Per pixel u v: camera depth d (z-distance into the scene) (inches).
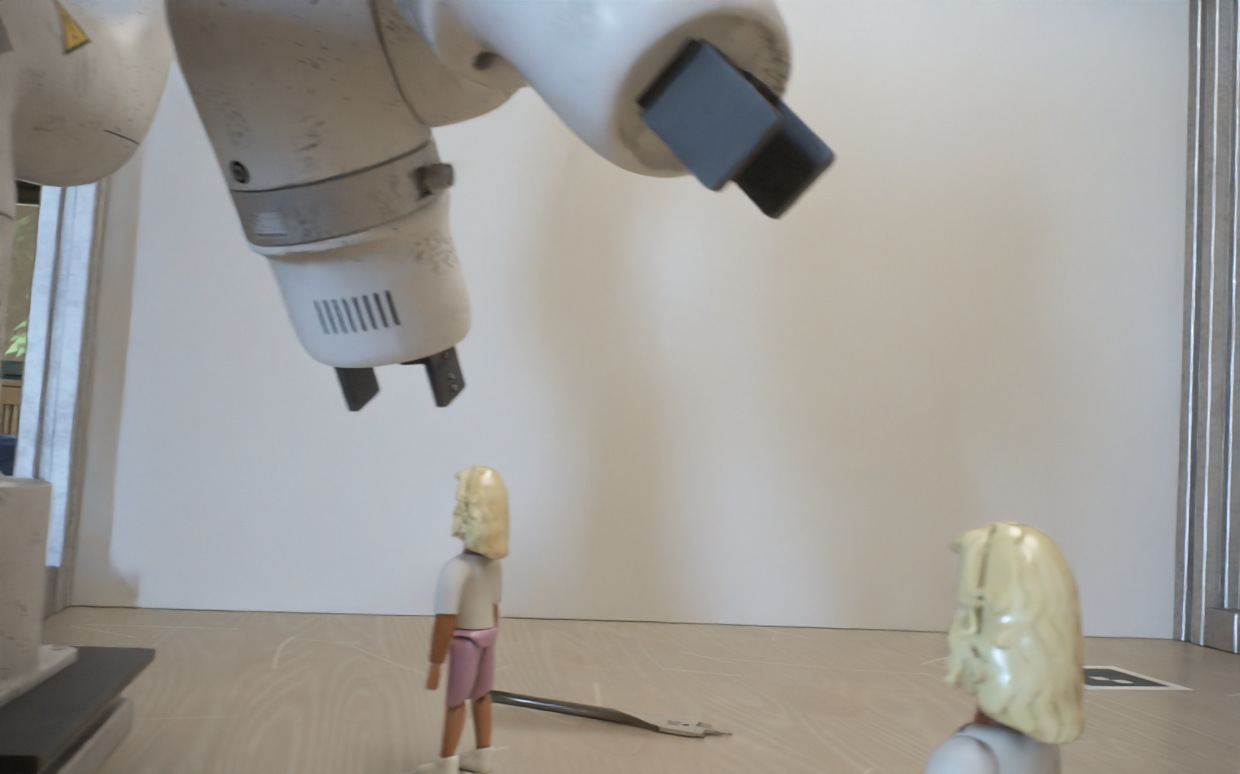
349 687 25.76
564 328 38.39
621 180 39.06
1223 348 42.24
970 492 41.17
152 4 20.14
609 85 8.70
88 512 35.04
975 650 8.40
